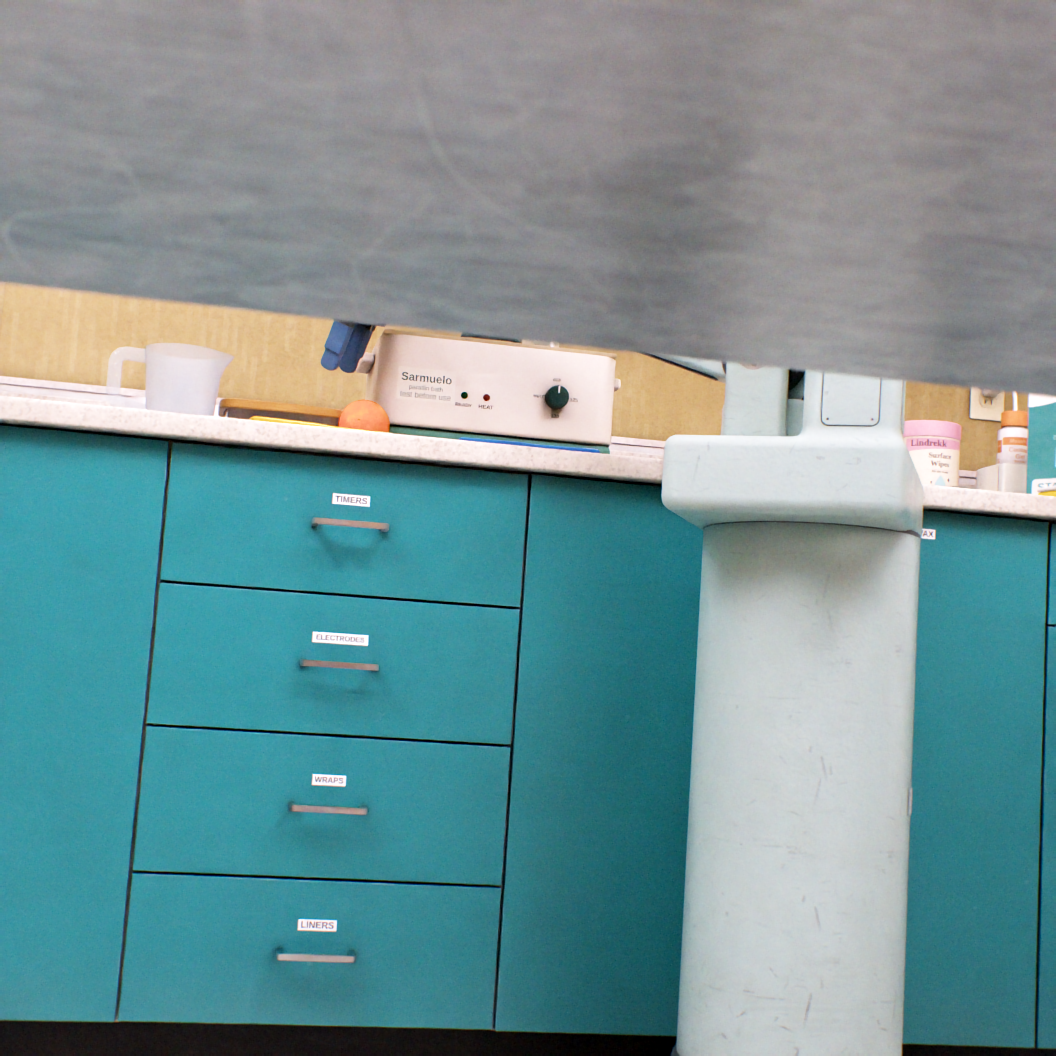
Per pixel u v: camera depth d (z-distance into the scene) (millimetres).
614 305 605
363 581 2224
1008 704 2388
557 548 2281
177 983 2129
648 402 2973
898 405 1828
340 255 560
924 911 2334
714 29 352
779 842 1874
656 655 2293
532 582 2269
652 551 2307
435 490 2255
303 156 456
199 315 2831
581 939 2235
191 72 398
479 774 2230
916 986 2321
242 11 360
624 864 2257
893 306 579
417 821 2208
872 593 1910
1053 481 2705
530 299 604
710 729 1955
